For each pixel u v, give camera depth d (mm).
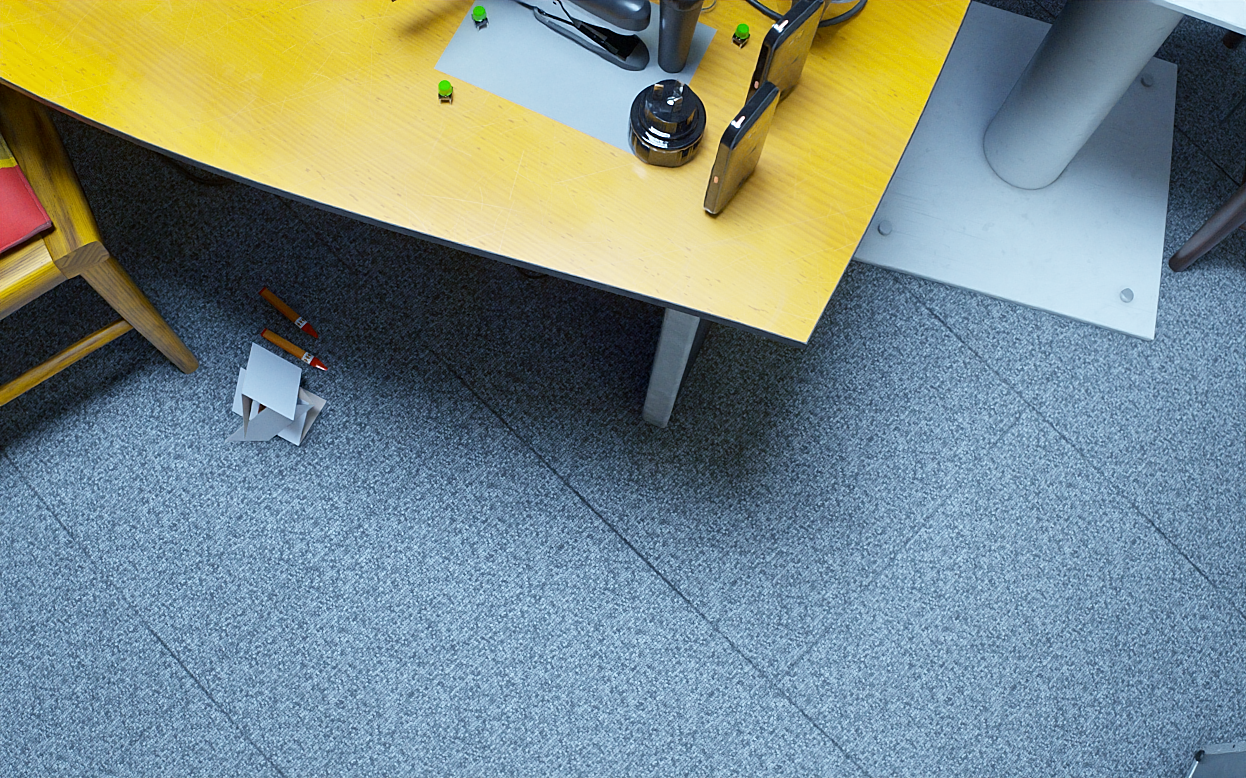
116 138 1770
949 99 1819
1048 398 1720
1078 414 1716
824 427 1698
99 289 1350
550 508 1656
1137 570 1662
